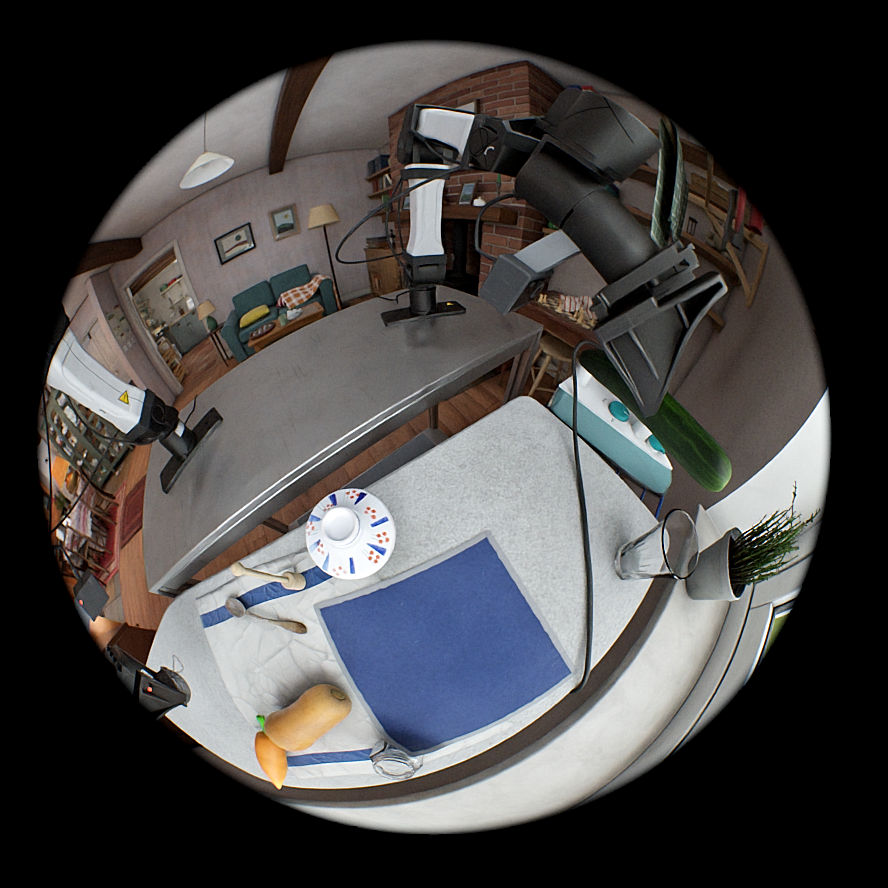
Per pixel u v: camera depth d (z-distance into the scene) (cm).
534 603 18.8
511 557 22.4
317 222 164.3
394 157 96.8
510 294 15.3
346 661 14.9
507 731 8.8
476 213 86.8
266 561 21.1
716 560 9.4
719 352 36.3
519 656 15.2
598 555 21.1
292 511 111.1
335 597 19.5
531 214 80.0
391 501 26.8
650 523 22.2
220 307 179.5
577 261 102.9
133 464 119.4
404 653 16.0
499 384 168.4
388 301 55.8
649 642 10.7
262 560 21.1
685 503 27.5
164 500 20.0
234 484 23.4
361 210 202.7
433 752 7.2
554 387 169.9
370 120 54.6
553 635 16.1
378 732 9.0
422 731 9.5
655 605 16.4
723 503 15.2
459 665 15.2
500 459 30.1
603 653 13.2
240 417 30.9
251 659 12.3
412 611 19.0
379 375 35.2
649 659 9.1
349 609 18.7
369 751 6.6
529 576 20.9
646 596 20.0
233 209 97.6
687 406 56.7
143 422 13.8
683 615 10.8
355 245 242.2
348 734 8.2
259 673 11.3
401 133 12.3
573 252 10.9
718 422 26.9
